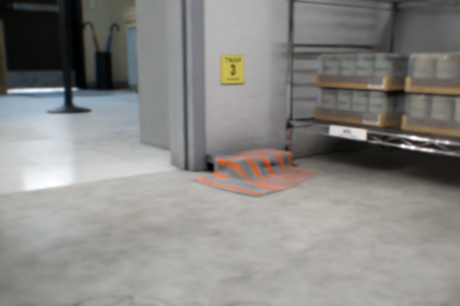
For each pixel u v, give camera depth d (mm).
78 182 1657
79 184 1630
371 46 2284
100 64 6503
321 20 2080
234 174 1677
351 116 1774
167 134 2237
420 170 1844
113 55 6826
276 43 1959
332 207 1380
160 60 2213
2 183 1642
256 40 1900
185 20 1743
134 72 5836
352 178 1718
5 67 5798
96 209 1359
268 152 1844
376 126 1694
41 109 4065
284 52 1989
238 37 1850
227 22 1812
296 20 2001
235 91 1878
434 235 1162
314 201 1439
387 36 2238
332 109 1842
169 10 1818
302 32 2029
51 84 6568
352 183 1649
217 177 1720
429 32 2078
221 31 1803
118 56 6869
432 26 2065
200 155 1814
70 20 6591
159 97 2257
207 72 1794
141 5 2294
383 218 1285
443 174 1780
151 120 2340
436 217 1294
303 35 2034
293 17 1825
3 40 5744
